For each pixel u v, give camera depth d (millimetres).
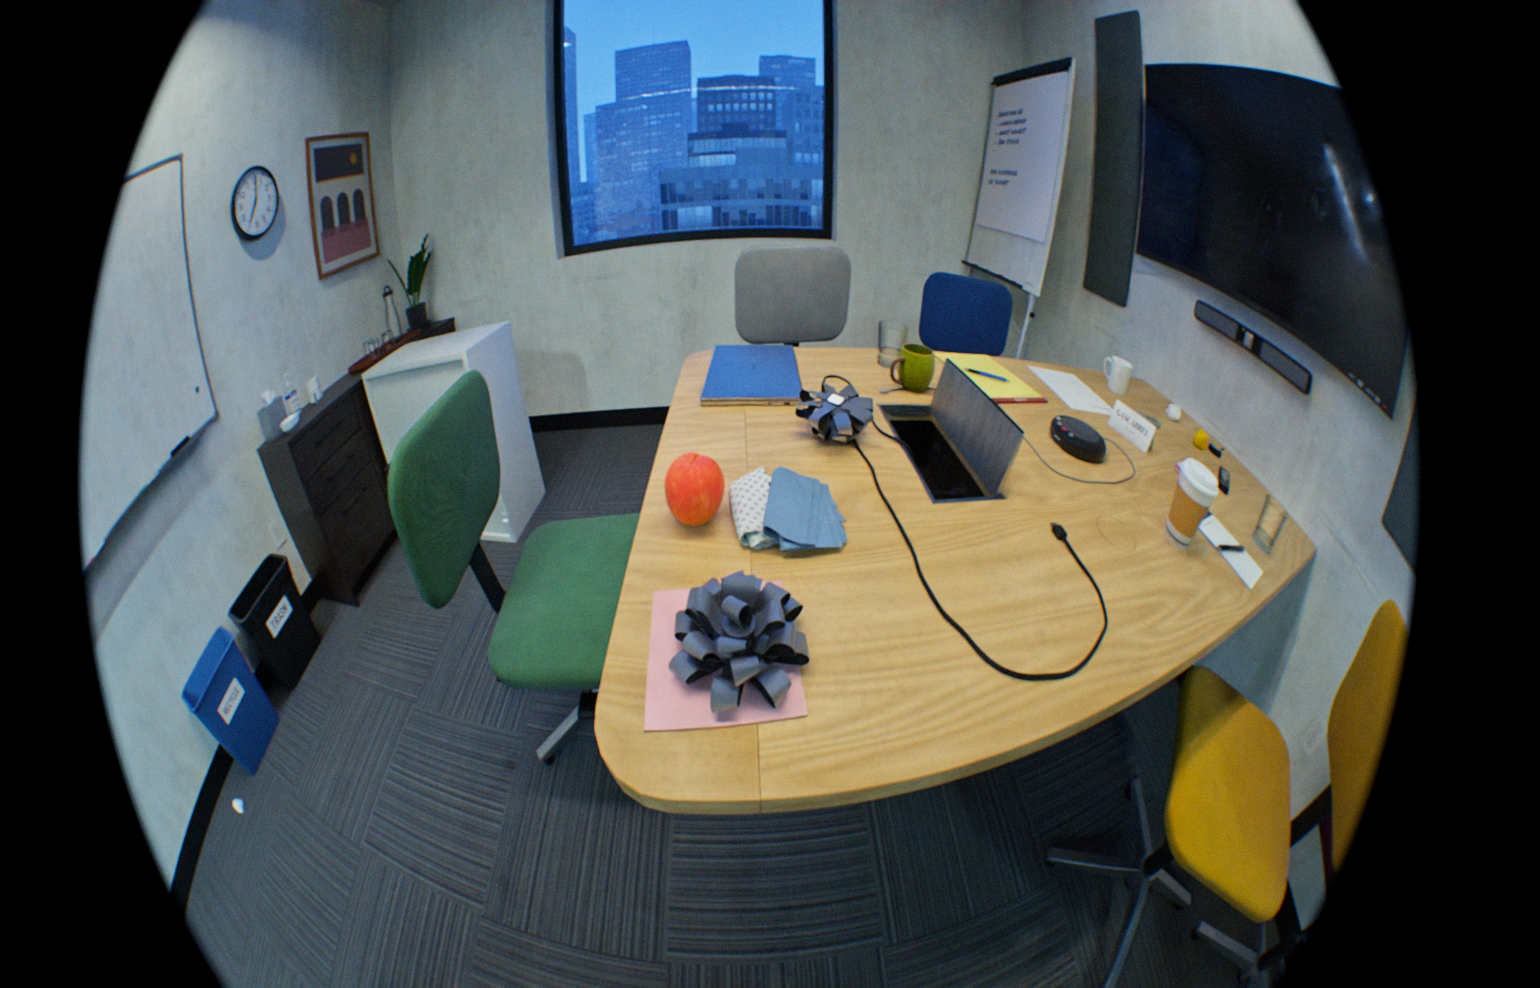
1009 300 1487
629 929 663
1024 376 1043
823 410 701
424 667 1140
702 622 402
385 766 821
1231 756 312
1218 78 368
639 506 1896
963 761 302
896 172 1884
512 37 1406
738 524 538
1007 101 1467
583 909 683
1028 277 1515
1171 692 899
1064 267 1615
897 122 1756
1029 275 1506
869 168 1881
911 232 2033
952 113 1705
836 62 1650
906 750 320
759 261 1321
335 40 765
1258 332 552
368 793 732
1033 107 1283
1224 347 723
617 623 438
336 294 1351
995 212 1719
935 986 522
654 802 303
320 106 865
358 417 1342
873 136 1799
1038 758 903
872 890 731
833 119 1857
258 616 732
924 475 908
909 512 580
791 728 346
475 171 1735
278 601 859
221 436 671
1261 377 565
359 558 1327
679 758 324
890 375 897
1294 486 440
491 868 705
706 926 685
